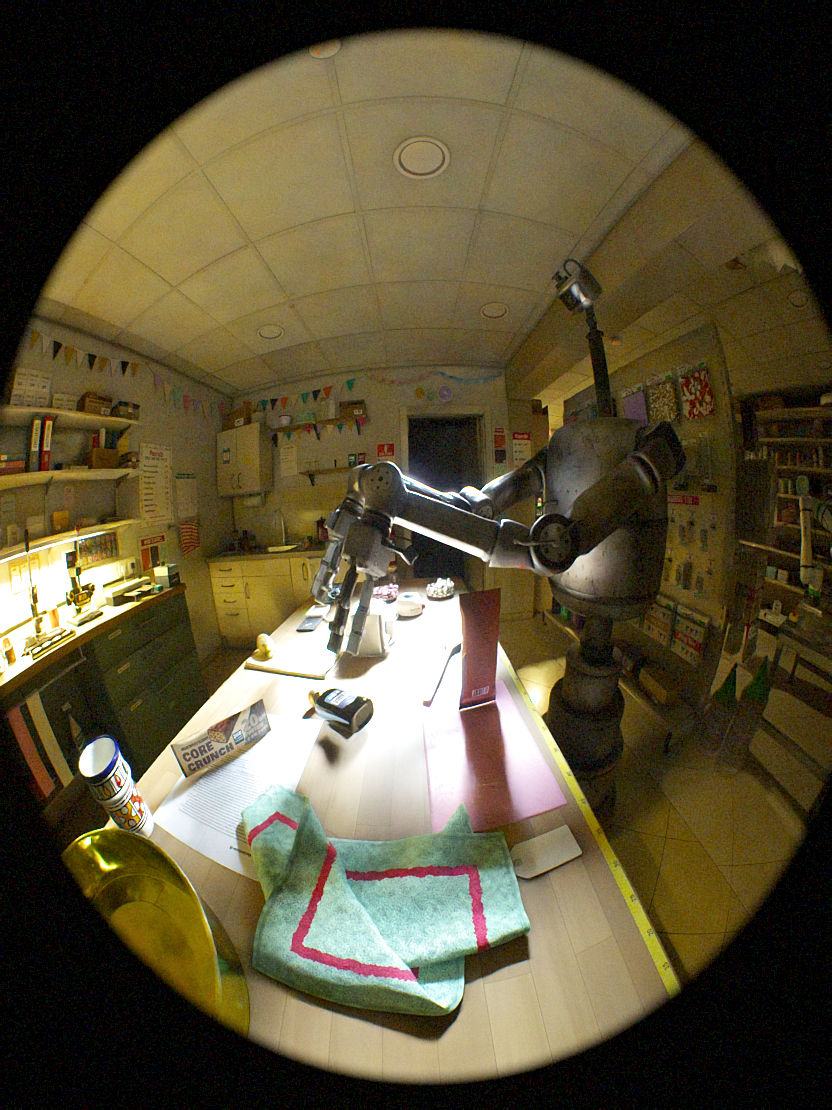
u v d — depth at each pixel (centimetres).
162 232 38.9
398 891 18.0
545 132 33.2
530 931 13.1
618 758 73.3
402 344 226.9
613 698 76.9
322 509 291.1
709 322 71.5
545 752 36.5
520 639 273.8
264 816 24.9
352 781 33.8
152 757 85.1
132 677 86.2
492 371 277.9
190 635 144.1
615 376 174.6
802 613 56.2
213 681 197.6
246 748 36.3
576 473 66.0
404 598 93.2
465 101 25.9
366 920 14.2
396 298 160.2
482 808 29.1
